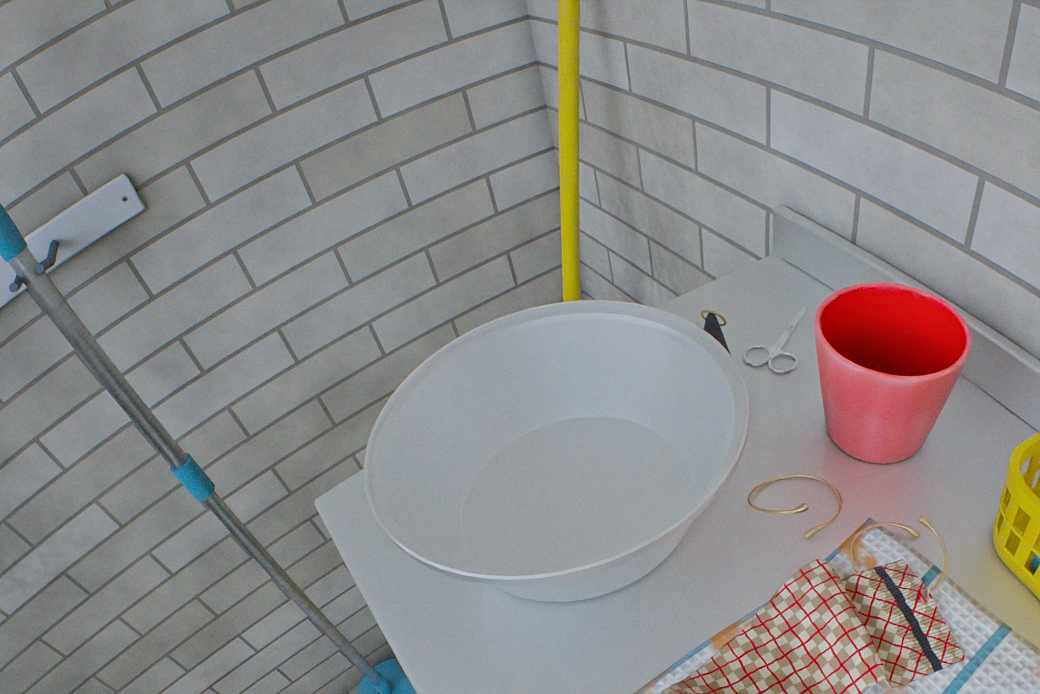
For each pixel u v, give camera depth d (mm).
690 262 797
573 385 524
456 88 725
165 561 934
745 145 591
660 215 781
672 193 733
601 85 693
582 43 663
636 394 518
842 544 470
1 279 523
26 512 724
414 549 392
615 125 727
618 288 990
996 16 329
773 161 577
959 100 394
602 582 427
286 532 1058
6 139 439
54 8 382
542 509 498
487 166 834
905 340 489
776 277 624
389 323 923
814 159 537
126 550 874
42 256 542
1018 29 325
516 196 896
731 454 410
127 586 912
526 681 439
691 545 479
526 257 983
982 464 501
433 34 654
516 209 912
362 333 907
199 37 501
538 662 444
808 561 468
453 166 806
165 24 468
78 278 595
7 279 529
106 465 772
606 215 882
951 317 446
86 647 921
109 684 995
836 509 487
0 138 433
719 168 642
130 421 758
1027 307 466
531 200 915
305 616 1208
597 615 458
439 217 850
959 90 388
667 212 766
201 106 558
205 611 1047
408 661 451
